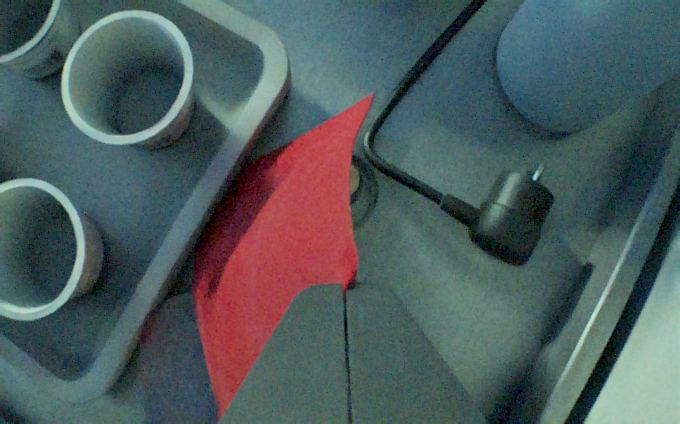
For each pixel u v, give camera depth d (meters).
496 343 0.356
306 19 0.377
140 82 0.365
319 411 0.157
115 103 0.358
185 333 0.347
